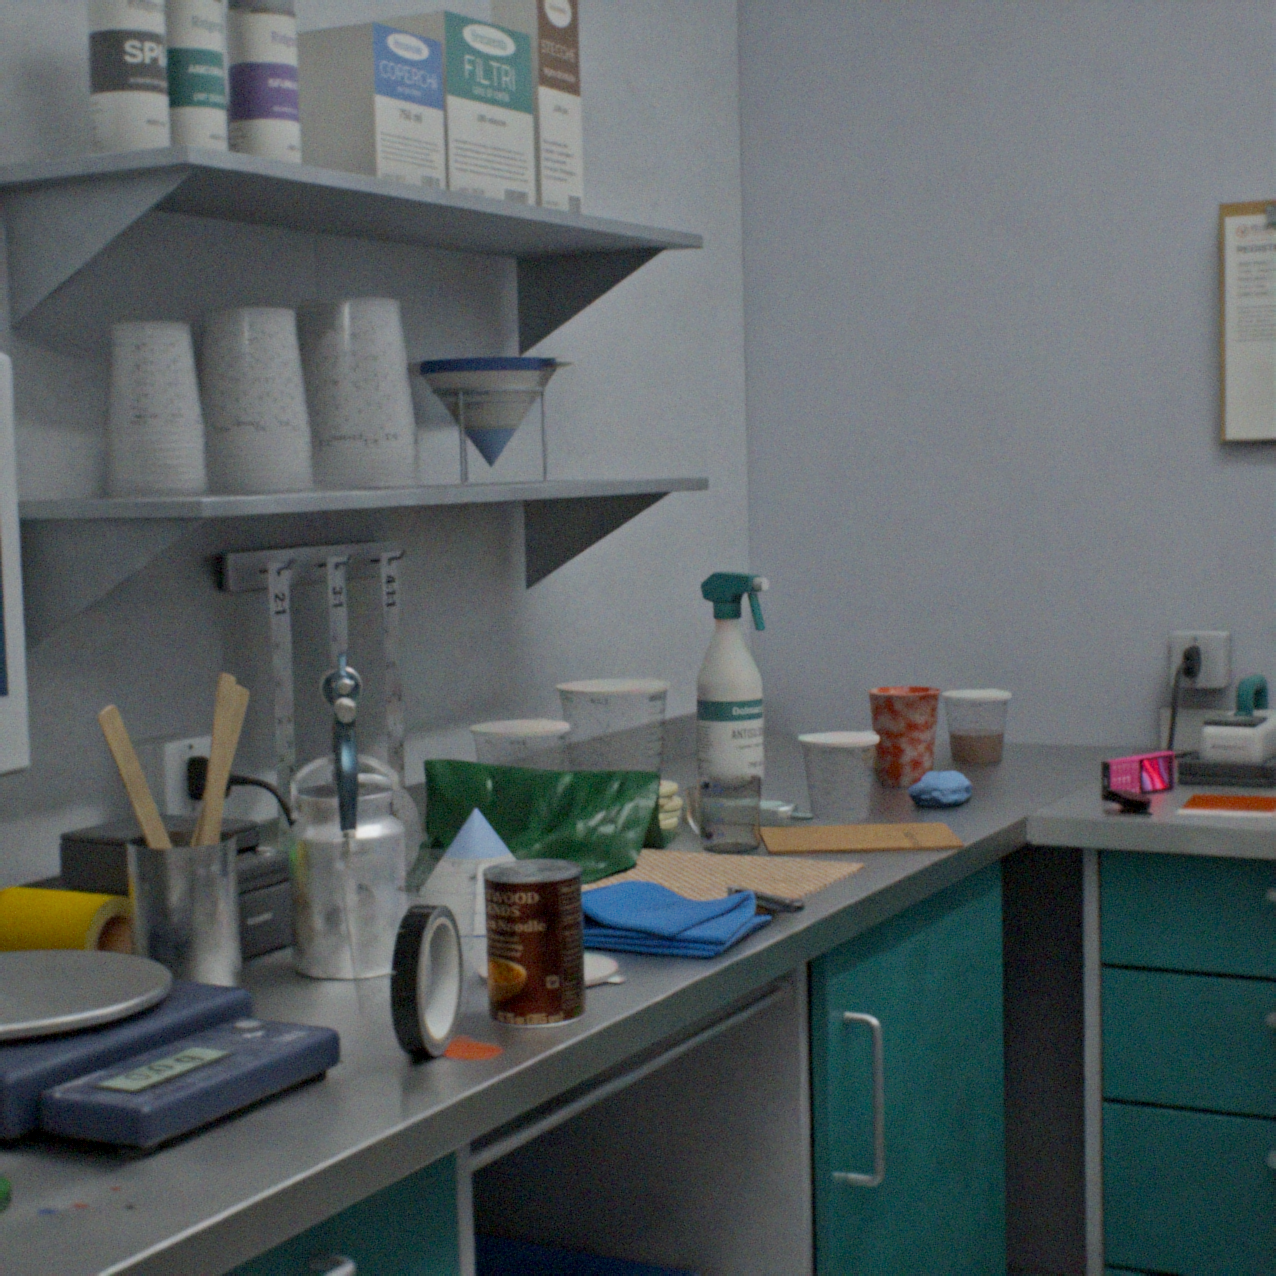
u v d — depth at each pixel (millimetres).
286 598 2259
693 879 2193
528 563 2745
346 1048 1604
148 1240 1214
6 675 1734
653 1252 2177
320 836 1808
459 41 2288
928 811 2595
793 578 3333
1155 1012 2538
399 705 2445
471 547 2662
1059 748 3111
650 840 2368
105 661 2089
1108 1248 2588
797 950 1972
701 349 3210
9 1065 1387
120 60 1862
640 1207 2180
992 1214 2529
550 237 2467
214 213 2153
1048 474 3134
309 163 2161
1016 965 3217
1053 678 3156
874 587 3273
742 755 2782
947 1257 2396
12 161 1971
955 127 3156
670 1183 2161
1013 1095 3236
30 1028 1430
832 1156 2103
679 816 2606
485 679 2694
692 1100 2142
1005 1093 3242
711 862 2283
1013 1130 3241
